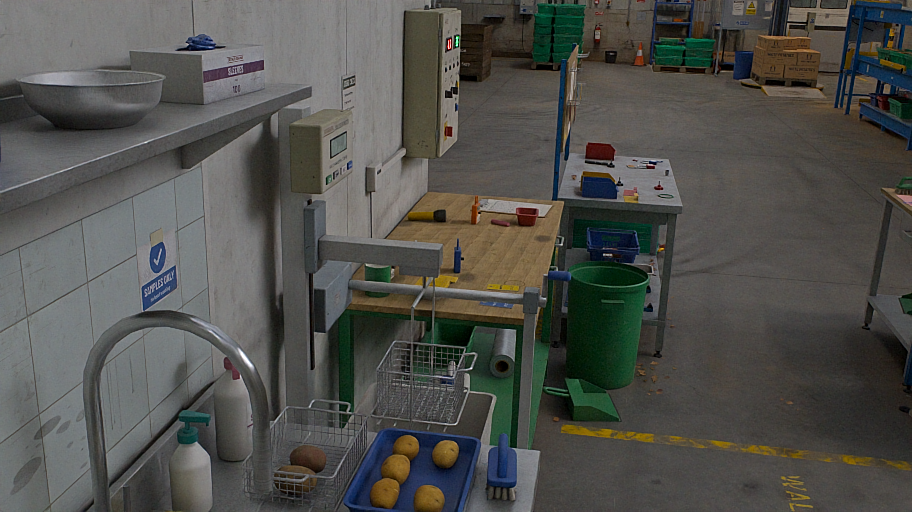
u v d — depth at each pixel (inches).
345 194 109.11
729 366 175.51
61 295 51.59
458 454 70.15
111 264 56.69
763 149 409.76
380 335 133.71
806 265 240.87
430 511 60.95
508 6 827.94
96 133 43.18
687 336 189.74
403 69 134.73
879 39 545.51
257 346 83.90
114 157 38.99
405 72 134.45
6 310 46.82
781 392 165.01
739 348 184.37
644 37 815.89
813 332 194.22
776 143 426.54
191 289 68.36
